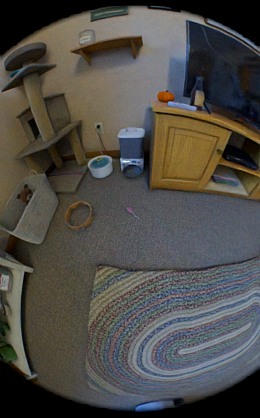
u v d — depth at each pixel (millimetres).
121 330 341
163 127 418
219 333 251
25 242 592
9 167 487
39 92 240
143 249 594
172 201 764
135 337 317
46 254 561
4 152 399
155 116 394
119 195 804
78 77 404
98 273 508
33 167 646
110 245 609
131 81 481
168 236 629
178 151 511
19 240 595
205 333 278
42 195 578
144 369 172
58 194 839
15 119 374
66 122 650
